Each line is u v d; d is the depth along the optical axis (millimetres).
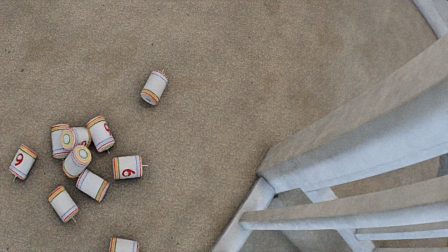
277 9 1068
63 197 965
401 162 454
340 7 1052
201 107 1029
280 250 1127
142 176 1008
